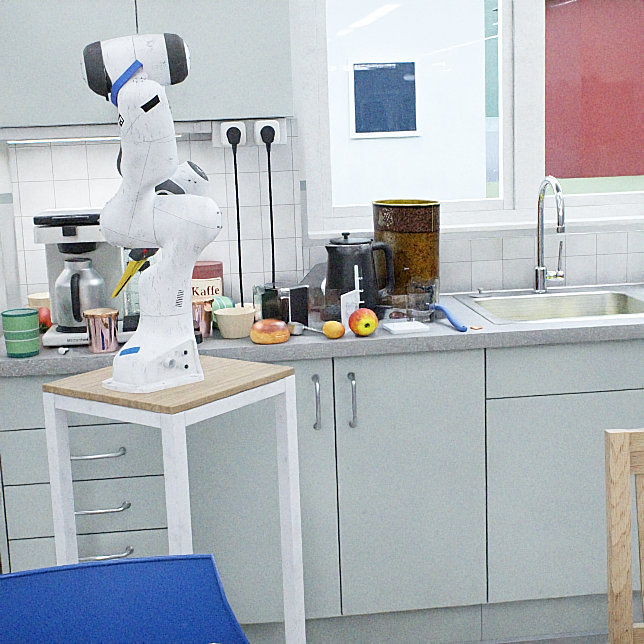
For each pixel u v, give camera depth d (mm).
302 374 2886
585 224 3511
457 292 3488
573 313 3424
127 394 2280
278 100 3002
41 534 2878
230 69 2972
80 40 2914
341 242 3075
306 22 3377
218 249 3375
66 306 2885
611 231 3520
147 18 2924
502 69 3486
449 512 3002
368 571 3004
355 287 3067
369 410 2925
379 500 2972
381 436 2941
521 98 3496
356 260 3064
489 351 2936
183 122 3011
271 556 2964
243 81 2982
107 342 2798
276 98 3000
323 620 3084
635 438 1946
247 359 2821
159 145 2244
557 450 3008
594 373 2982
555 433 2998
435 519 3001
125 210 2311
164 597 1776
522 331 2895
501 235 3484
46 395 2392
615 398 3001
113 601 1770
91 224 2855
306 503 2949
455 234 3466
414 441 2955
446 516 3003
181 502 2212
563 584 3080
